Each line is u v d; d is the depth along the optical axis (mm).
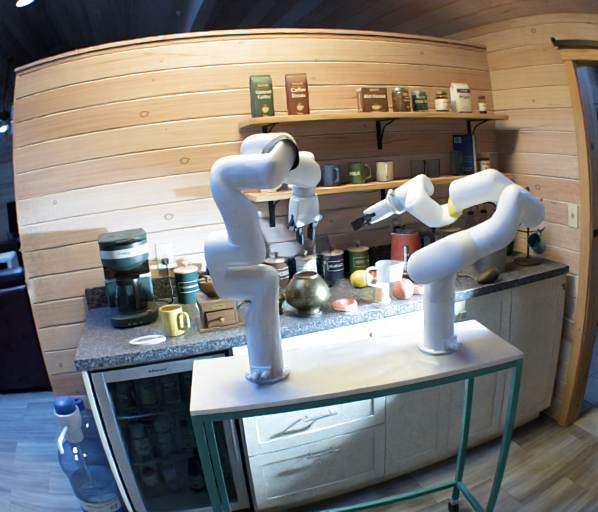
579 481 1662
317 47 2195
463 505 1824
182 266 2191
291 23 3708
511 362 1300
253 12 3745
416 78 2379
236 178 1148
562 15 1725
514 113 2398
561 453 1984
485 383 2100
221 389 1285
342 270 2274
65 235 1999
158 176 2090
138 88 1984
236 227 1166
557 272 2101
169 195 2117
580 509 1406
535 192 2365
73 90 1888
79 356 1534
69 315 2062
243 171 1137
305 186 1568
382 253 2465
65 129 1913
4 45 5019
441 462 2194
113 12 4828
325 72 2230
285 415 1804
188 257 2193
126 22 5143
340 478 1944
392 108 2383
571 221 2121
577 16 1591
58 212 1971
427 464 2185
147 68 1978
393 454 1998
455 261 1210
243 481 1825
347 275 2332
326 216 2361
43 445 2441
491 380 2110
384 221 2462
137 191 2070
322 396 1221
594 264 2035
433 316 1369
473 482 1977
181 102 2057
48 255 1987
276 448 1812
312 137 2270
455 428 2087
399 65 2338
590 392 2488
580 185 2002
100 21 5353
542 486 1773
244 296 1281
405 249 2107
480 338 1454
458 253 1200
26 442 2436
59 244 1996
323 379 1303
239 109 2142
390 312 1832
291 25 3752
